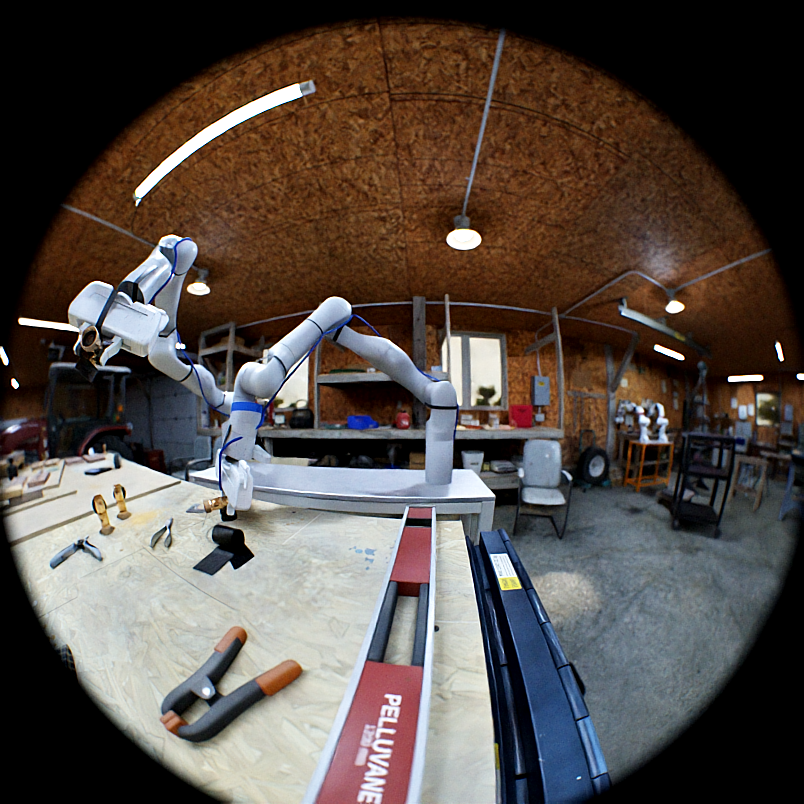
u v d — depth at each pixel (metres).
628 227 0.700
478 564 0.417
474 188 0.874
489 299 2.460
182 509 0.415
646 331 2.156
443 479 0.743
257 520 0.449
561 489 3.155
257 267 1.555
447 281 2.130
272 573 0.283
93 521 0.183
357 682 0.114
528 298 2.274
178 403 3.822
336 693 0.114
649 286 1.196
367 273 1.976
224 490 0.406
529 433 2.487
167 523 0.315
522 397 3.473
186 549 0.273
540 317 2.757
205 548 0.297
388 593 0.238
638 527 1.577
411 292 2.412
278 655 0.144
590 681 0.410
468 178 0.797
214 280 1.523
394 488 0.716
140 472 0.576
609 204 0.609
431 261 1.775
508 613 0.239
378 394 3.601
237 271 1.518
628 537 1.483
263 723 0.060
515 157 0.563
